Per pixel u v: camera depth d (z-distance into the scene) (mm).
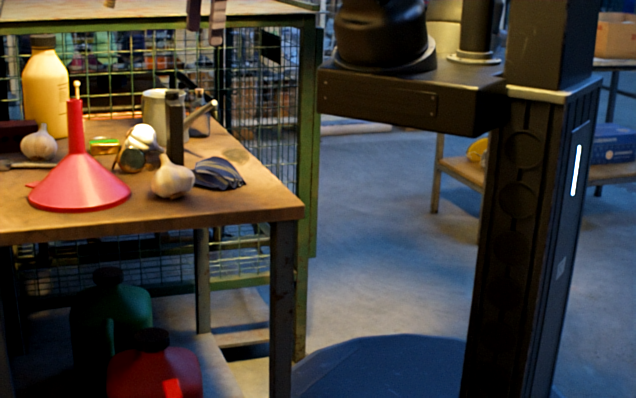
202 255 1824
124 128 1608
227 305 2321
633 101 5939
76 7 1860
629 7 7846
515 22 1169
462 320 2433
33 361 1734
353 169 3959
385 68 1180
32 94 1466
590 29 1249
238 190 1243
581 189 1357
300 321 2116
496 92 1150
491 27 1290
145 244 2144
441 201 3523
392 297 2581
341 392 1602
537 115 1178
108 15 1681
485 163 2932
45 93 1466
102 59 3895
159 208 1154
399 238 3084
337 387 1619
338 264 2828
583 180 1355
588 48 1261
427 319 2436
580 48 1218
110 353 1513
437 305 2531
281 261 1219
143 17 1717
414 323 2409
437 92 1127
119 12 1745
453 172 3165
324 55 4462
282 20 1821
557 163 1182
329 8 4474
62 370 1704
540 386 1431
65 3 1966
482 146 3230
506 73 1199
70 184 1135
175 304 2315
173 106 1289
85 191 1135
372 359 1733
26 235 1062
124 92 2123
